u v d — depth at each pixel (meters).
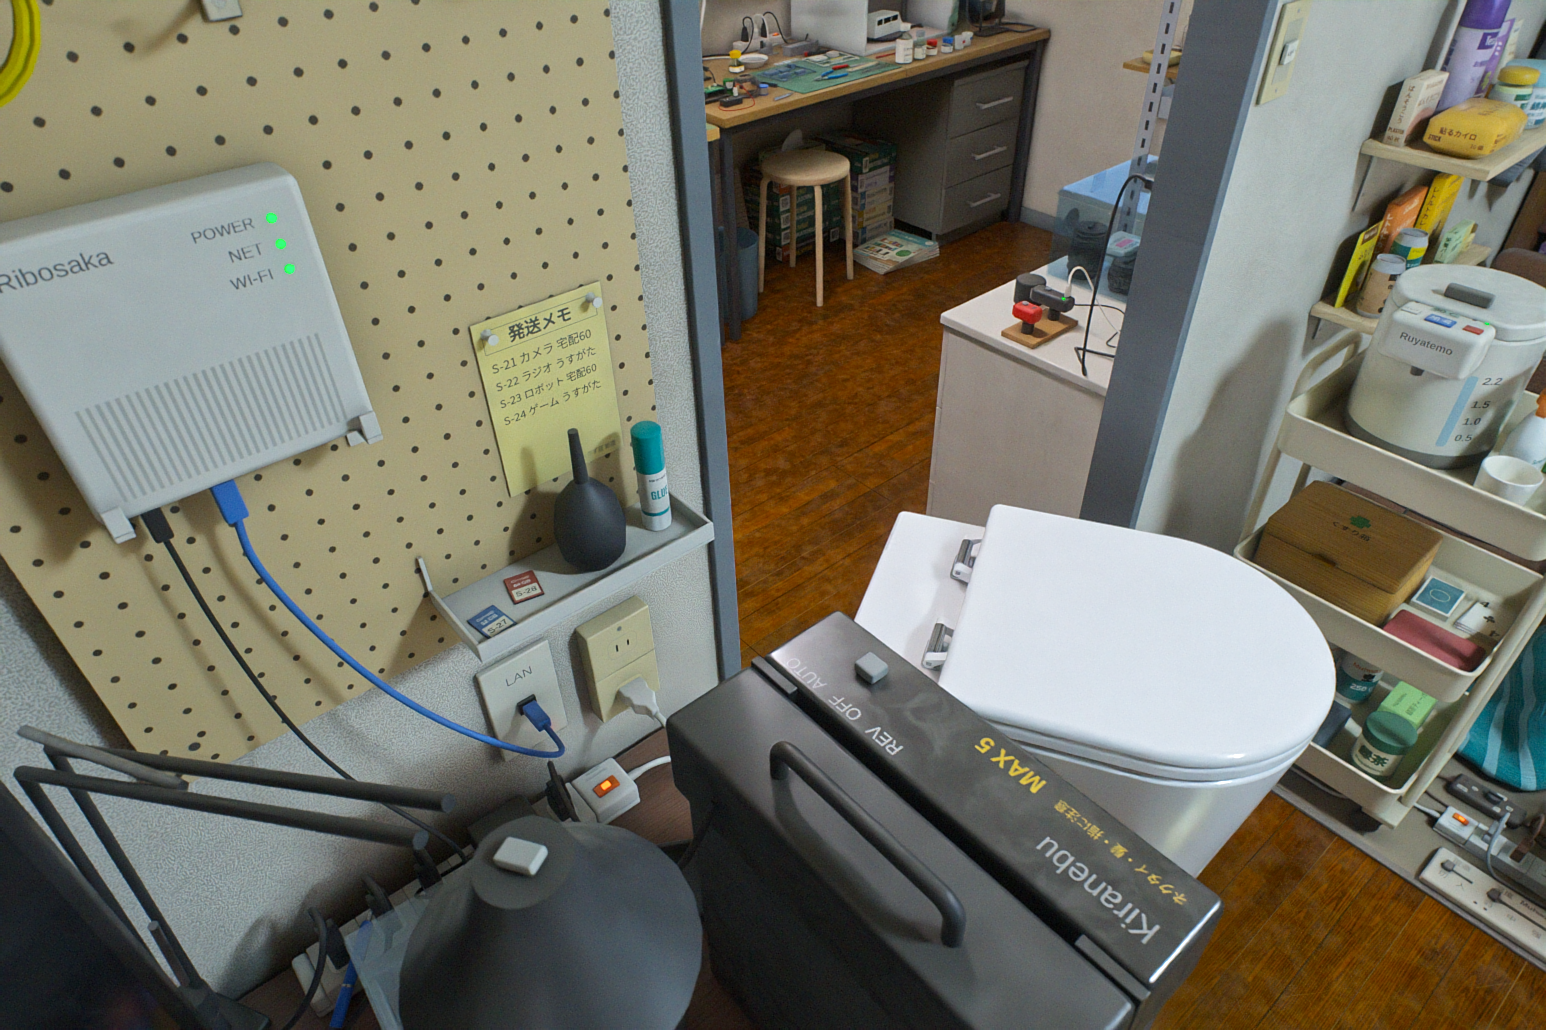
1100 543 1.514
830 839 0.561
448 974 0.384
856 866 0.547
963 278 3.556
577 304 0.715
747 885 0.660
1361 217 1.731
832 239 3.833
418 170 0.597
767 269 3.664
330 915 0.877
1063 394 1.772
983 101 3.518
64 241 0.464
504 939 0.366
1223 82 1.249
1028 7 3.539
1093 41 3.403
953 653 1.341
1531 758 1.757
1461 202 2.073
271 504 0.636
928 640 1.429
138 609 0.612
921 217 3.756
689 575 0.981
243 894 0.800
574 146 0.657
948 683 1.299
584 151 0.663
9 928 0.460
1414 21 1.486
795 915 0.597
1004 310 1.924
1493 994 1.509
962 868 0.544
